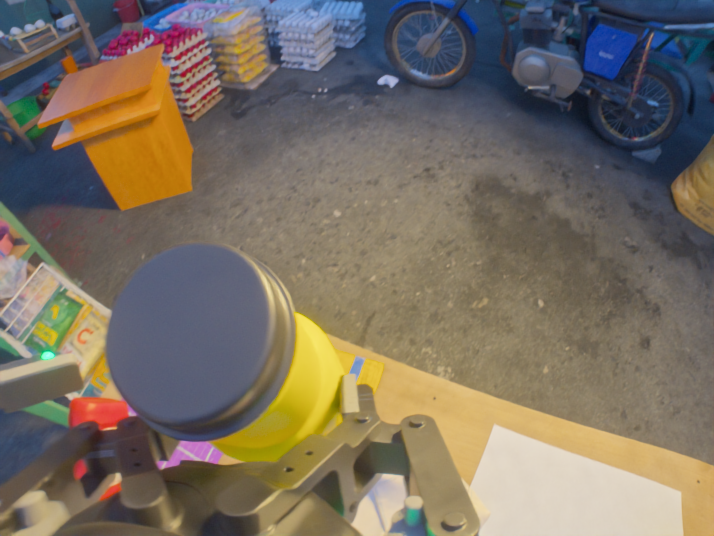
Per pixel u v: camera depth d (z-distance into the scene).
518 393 1.211
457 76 2.128
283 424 0.128
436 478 0.094
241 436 0.111
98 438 0.117
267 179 1.815
